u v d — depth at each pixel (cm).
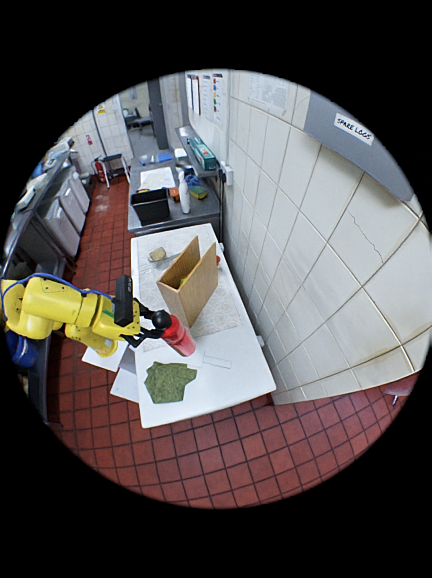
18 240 125.7
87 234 258.0
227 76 69.9
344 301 49.1
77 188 247.6
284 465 119.6
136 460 121.2
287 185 61.1
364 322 43.6
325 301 56.9
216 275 93.9
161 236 125.7
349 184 38.5
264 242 89.4
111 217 278.4
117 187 330.4
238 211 113.8
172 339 52.5
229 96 78.2
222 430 134.2
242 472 118.2
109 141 301.1
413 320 30.8
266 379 77.2
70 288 35.9
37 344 142.5
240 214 111.7
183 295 67.8
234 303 97.1
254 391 74.8
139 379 77.3
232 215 127.1
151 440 129.7
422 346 28.9
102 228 264.2
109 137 295.8
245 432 133.2
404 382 33.1
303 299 68.7
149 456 123.3
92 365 159.6
